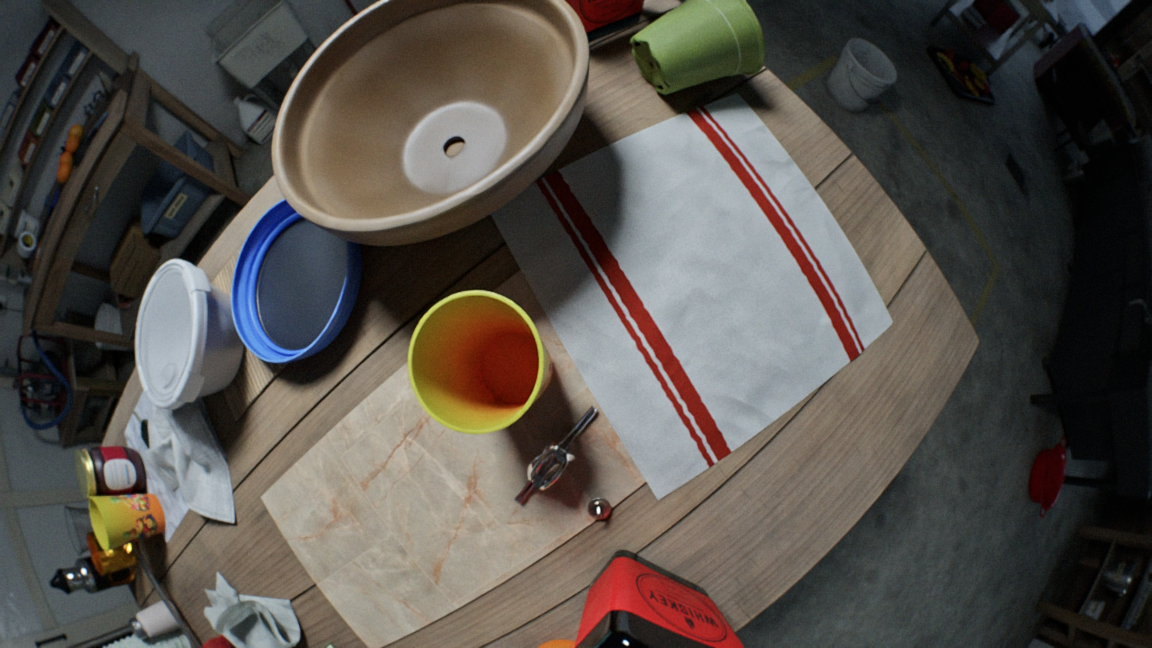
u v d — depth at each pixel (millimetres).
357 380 335
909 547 1037
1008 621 858
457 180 359
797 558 300
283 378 335
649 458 318
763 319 337
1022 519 997
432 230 243
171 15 587
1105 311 772
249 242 329
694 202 358
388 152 355
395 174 354
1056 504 979
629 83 389
